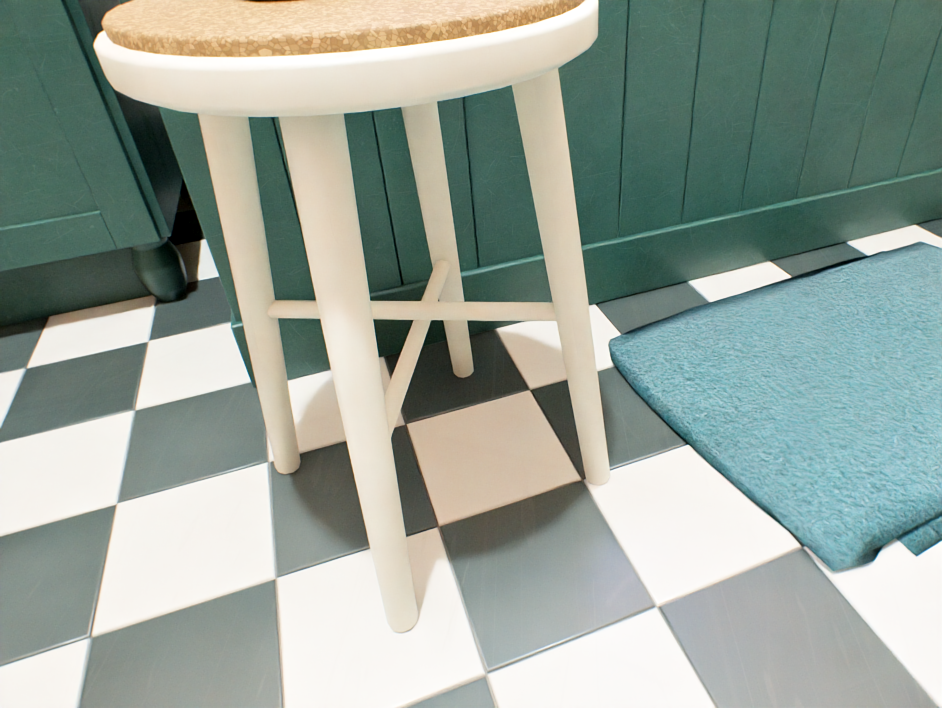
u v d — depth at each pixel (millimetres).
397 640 516
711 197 890
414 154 582
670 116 797
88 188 809
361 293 382
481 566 570
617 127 778
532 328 867
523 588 551
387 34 291
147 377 808
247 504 636
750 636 508
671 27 733
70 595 558
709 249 930
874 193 994
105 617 539
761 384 734
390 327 805
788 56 811
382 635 520
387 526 463
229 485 657
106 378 810
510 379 782
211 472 672
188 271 1032
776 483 621
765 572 554
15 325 919
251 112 300
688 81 779
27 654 515
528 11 324
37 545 602
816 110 875
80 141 772
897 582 541
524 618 528
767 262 990
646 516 608
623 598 540
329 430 719
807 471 628
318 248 360
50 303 925
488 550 584
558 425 714
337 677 493
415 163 590
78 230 824
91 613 543
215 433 721
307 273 734
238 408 755
